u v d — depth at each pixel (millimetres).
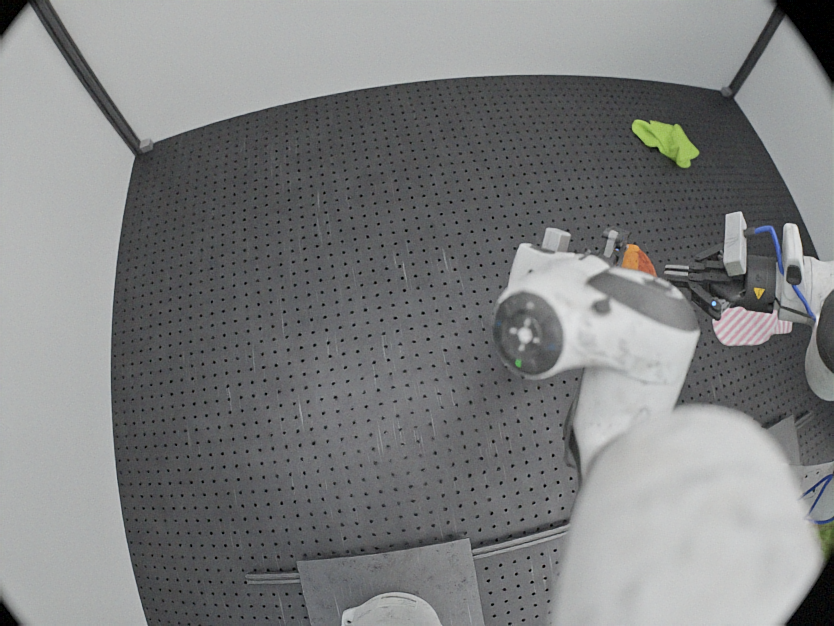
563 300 322
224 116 984
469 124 957
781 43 697
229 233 882
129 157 948
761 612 57
